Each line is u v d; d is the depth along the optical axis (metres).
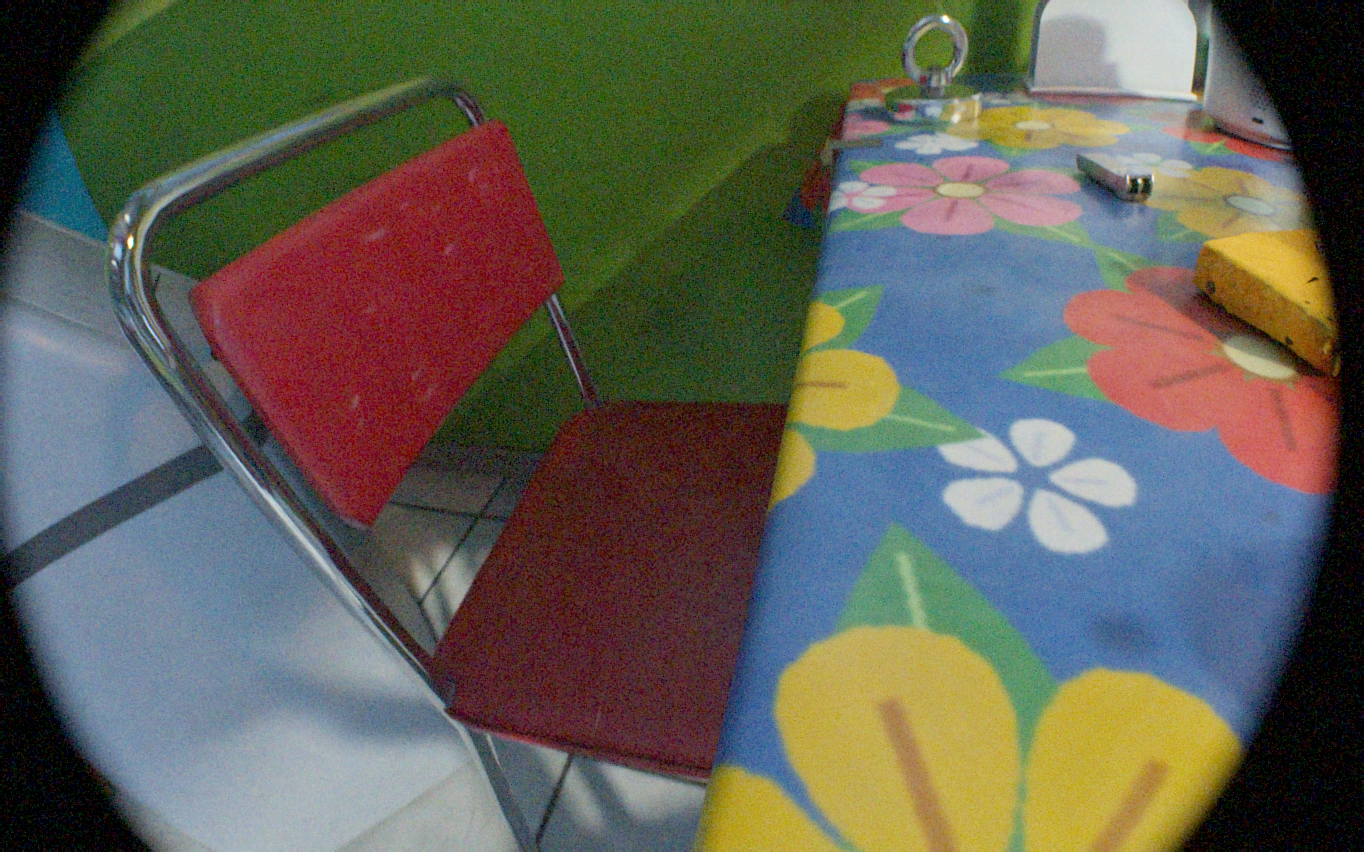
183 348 0.276
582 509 0.574
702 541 0.518
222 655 0.534
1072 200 0.274
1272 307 0.159
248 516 0.504
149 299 0.259
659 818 0.738
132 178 1.138
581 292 0.988
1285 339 0.157
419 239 0.424
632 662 0.437
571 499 0.589
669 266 0.911
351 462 0.343
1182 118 0.376
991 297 0.212
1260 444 0.134
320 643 0.598
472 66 0.806
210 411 0.287
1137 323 0.185
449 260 0.453
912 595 0.122
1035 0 0.576
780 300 0.891
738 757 0.102
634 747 0.393
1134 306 0.194
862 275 0.241
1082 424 0.153
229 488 0.484
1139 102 0.419
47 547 0.396
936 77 0.419
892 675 0.109
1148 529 0.123
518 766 0.820
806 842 0.089
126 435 0.418
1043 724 0.096
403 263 0.407
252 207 1.087
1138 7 0.397
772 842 0.090
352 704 0.654
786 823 0.092
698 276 0.907
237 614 0.530
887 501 0.144
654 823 0.734
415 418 0.404
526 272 0.547
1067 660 0.104
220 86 0.937
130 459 0.426
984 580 0.121
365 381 0.363
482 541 1.194
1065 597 0.114
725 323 0.943
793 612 0.124
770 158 0.771
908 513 0.140
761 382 0.992
